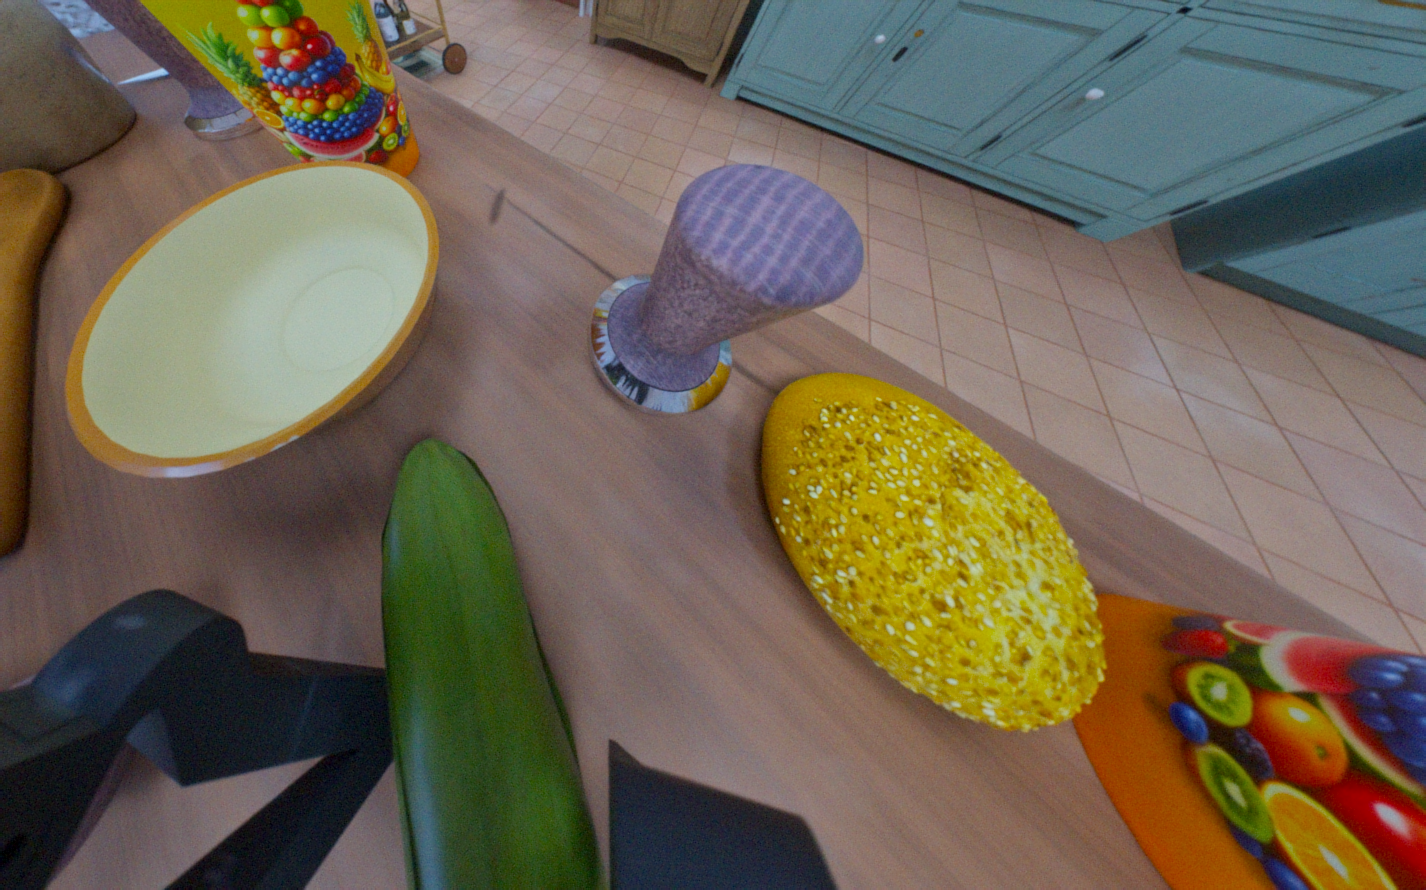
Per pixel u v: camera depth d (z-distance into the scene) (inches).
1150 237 50.85
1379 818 2.07
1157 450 35.20
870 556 3.18
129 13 6.80
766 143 65.45
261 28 4.48
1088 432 36.26
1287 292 43.52
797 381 4.67
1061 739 3.22
